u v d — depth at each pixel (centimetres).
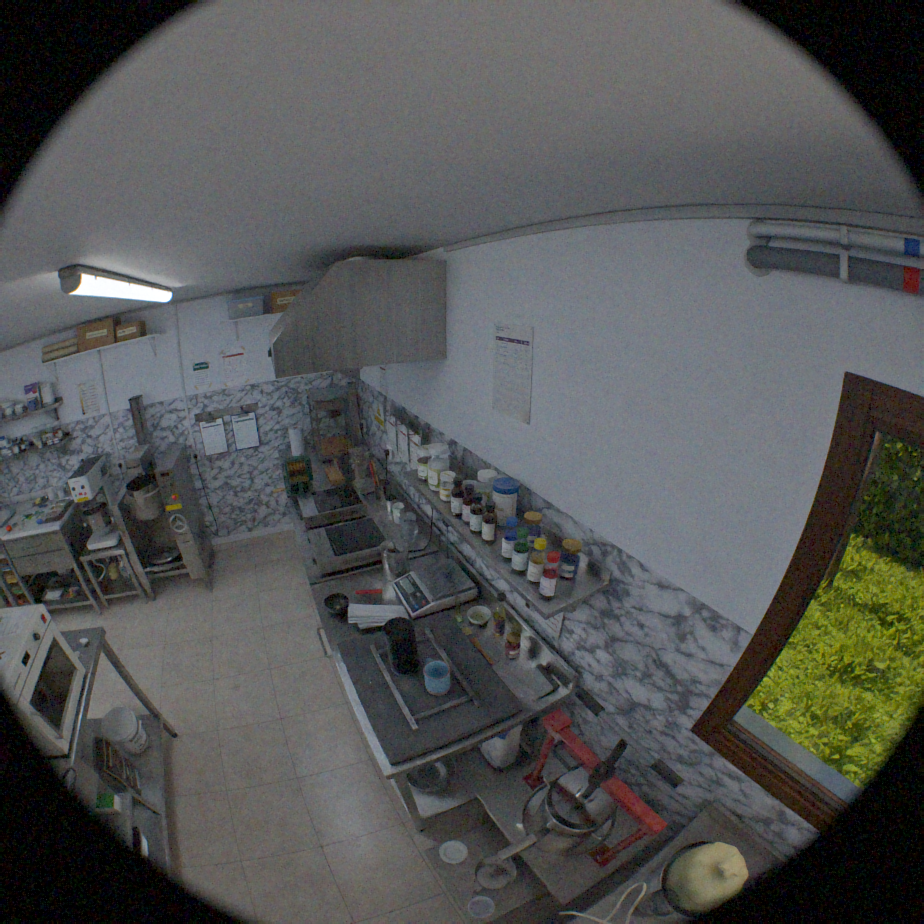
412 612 150.1
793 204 38.9
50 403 192.2
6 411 163.0
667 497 79.5
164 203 43.4
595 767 70.8
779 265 43.8
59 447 207.0
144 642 200.1
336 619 147.3
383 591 166.1
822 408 45.5
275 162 41.0
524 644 136.7
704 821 58.9
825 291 40.3
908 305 27.7
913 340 28.3
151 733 121.3
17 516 173.8
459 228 107.5
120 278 85.4
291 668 211.6
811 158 23.6
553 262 97.0
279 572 304.5
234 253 106.6
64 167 19.1
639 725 90.6
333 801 130.1
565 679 115.8
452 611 155.6
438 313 154.2
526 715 106.7
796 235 39.4
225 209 57.3
